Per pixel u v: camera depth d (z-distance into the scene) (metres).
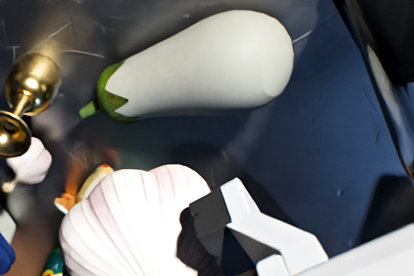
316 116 0.497
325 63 0.465
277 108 0.500
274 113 0.503
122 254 0.163
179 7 0.459
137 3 0.464
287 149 0.524
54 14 0.484
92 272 0.168
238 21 0.405
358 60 0.458
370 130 0.496
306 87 0.482
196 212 0.153
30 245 0.680
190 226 0.163
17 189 0.625
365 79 0.467
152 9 0.465
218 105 0.426
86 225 0.170
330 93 0.481
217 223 0.145
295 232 0.127
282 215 0.575
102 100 0.476
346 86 0.474
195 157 0.550
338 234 0.576
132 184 0.168
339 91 0.478
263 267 0.125
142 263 0.162
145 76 0.448
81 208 0.175
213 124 0.523
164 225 0.163
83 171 0.590
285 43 0.405
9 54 0.518
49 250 0.679
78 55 0.505
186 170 0.174
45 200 0.627
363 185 0.533
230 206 0.147
